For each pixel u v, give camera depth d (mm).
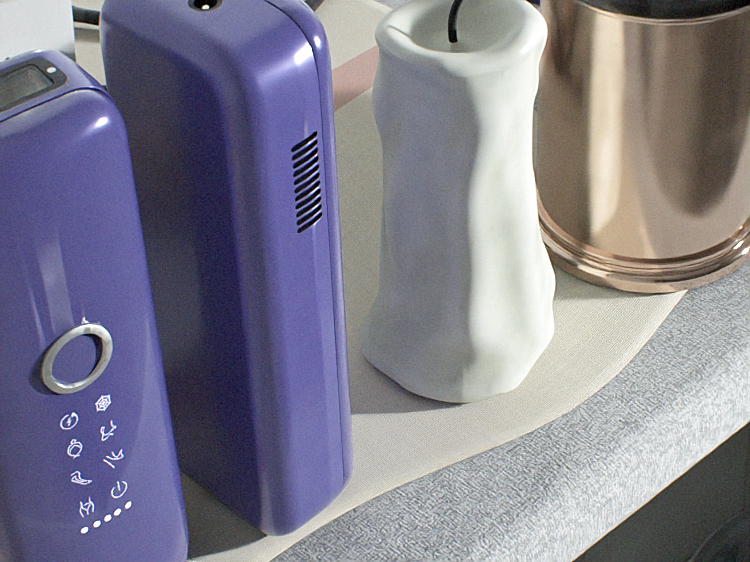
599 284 638
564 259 641
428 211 569
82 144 446
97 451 498
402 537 566
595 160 613
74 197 451
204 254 505
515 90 550
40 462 489
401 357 602
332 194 502
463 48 555
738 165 620
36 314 462
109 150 454
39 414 480
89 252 463
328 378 535
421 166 560
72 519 506
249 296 501
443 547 563
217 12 473
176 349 542
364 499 576
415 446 591
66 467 494
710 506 1694
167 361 549
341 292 525
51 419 483
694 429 605
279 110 470
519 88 551
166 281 527
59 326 468
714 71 589
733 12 576
